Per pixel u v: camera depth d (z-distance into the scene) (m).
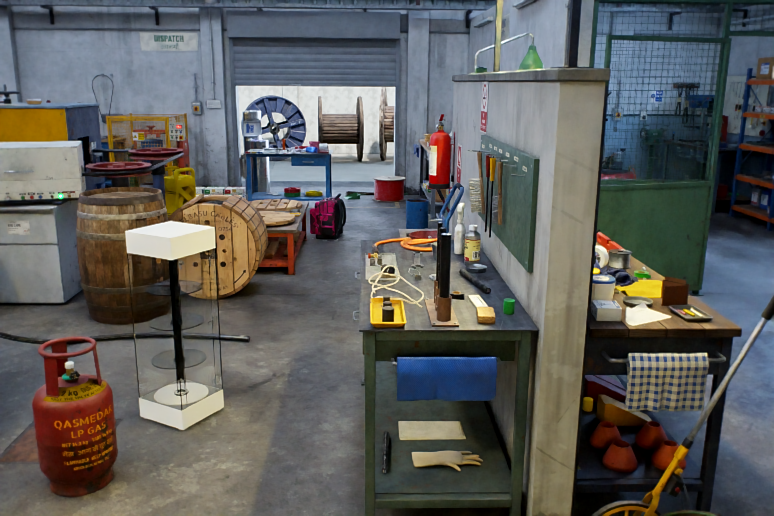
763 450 3.445
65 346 3.086
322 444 3.471
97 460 3.007
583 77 2.291
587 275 2.463
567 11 5.505
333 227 7.923
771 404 3.940
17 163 5.309
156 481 3.140
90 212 4.951
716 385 2.690
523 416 2.652
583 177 2.380
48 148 5.353
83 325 5.124
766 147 8.668
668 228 5.678
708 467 2.771
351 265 6.849
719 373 2.675
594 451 3.022
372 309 2.732
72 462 2.951
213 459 3.326
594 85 2.308
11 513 2.901
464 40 10.710
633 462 2.871
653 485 2.789
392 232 8.361
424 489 2.785
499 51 3.765
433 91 10.879
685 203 5.671
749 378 4.286
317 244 7.719
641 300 2.933
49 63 10.628
